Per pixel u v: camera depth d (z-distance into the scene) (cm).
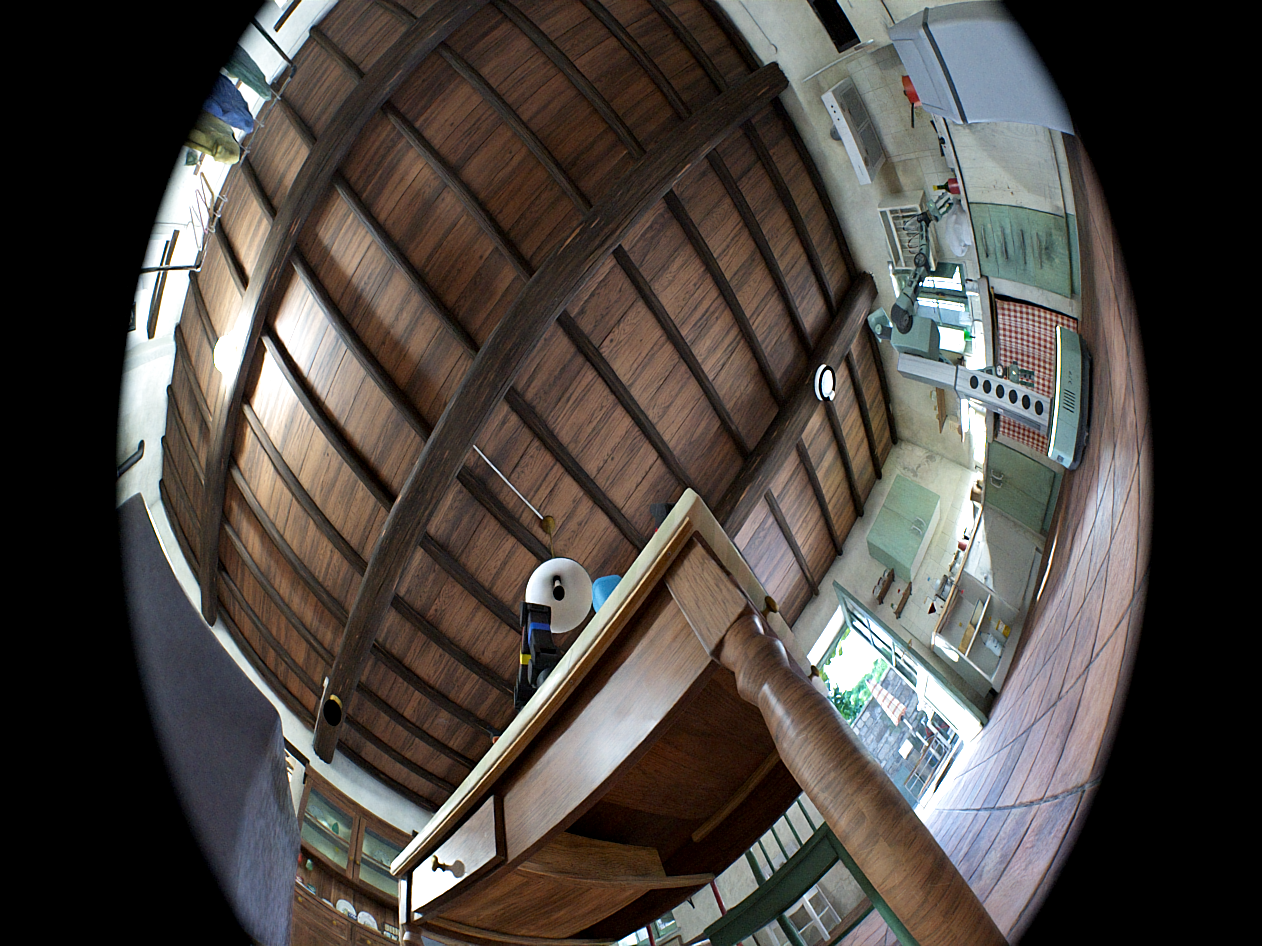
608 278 194.3
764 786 78.3
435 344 168.1
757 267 225.0
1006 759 39.0
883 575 280.7
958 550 221.8
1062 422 43.8
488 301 173.5
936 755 305.9
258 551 135.0
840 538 343.7
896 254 188.6
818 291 249.5
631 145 168.7
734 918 47.6
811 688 26.8
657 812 64.9
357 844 135.4
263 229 85.8
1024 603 119.4
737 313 222.2
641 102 165.9
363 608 164.4
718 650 36.1
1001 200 58.9
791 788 72.2
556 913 52.1
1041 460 99.8
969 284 120.2
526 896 45.6
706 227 204.6
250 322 89.3
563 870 44.3
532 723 47.8
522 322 163.6
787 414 243.6
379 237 131.3
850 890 144.9
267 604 144.5
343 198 113.0
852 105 128.7
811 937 138.0
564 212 174.1
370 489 165.1
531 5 117.1
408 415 165.3
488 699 239.0
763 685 29.9
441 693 223.0
